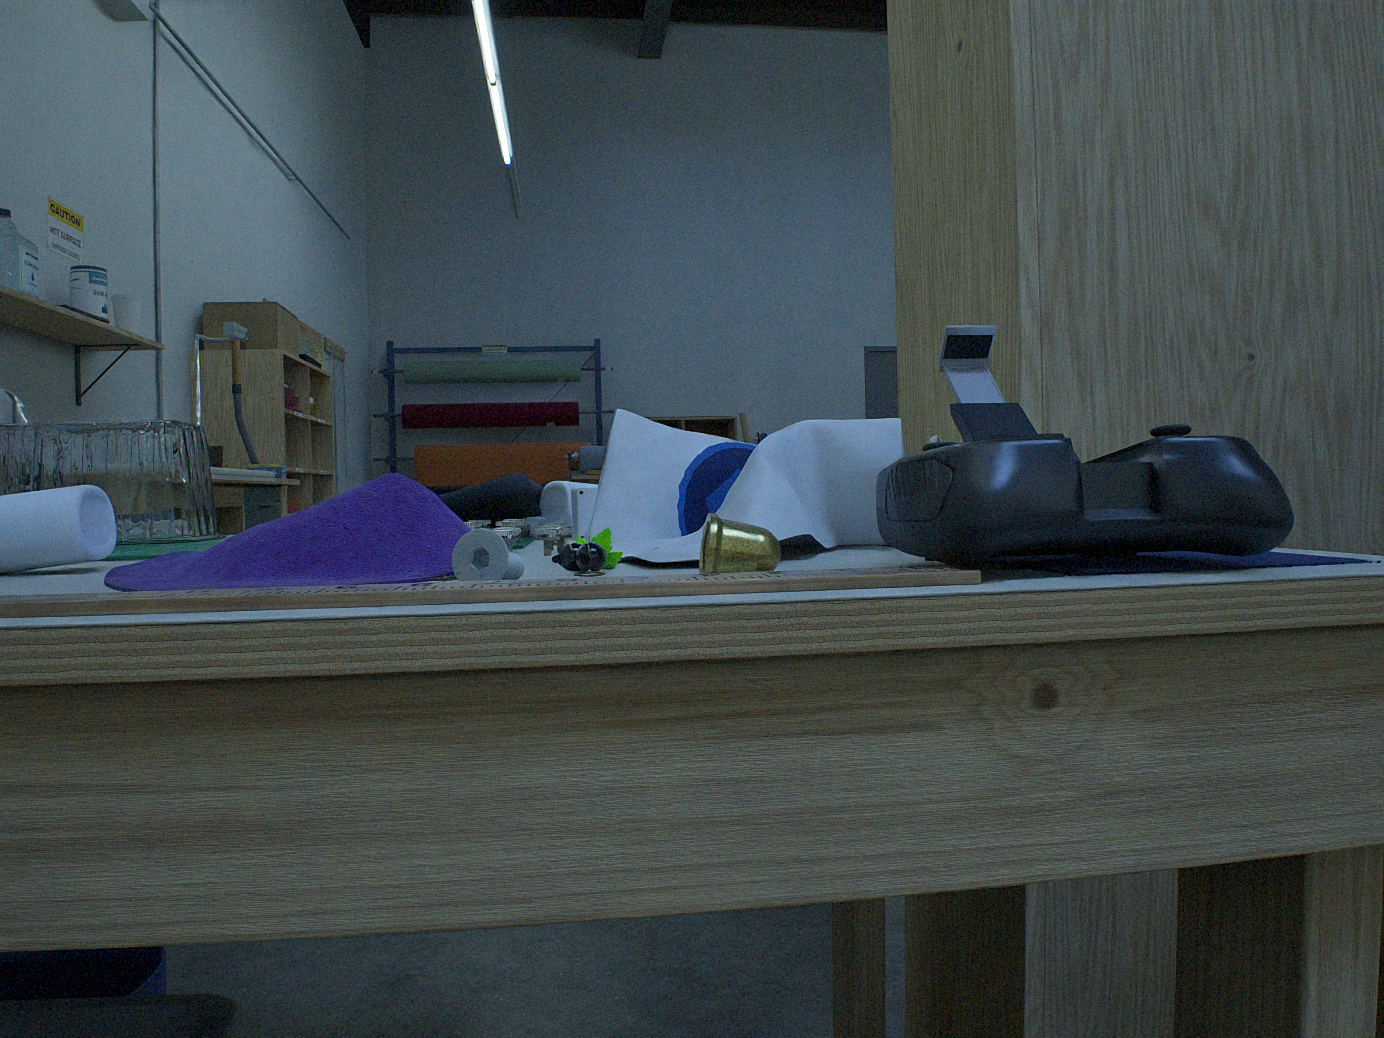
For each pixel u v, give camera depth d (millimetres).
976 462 355
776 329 8429
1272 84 851
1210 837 348
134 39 3576
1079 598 327
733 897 325
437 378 7663
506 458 7699
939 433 1016
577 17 8145
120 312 3163
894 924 1746
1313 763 352
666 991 1528
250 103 4980
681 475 609
